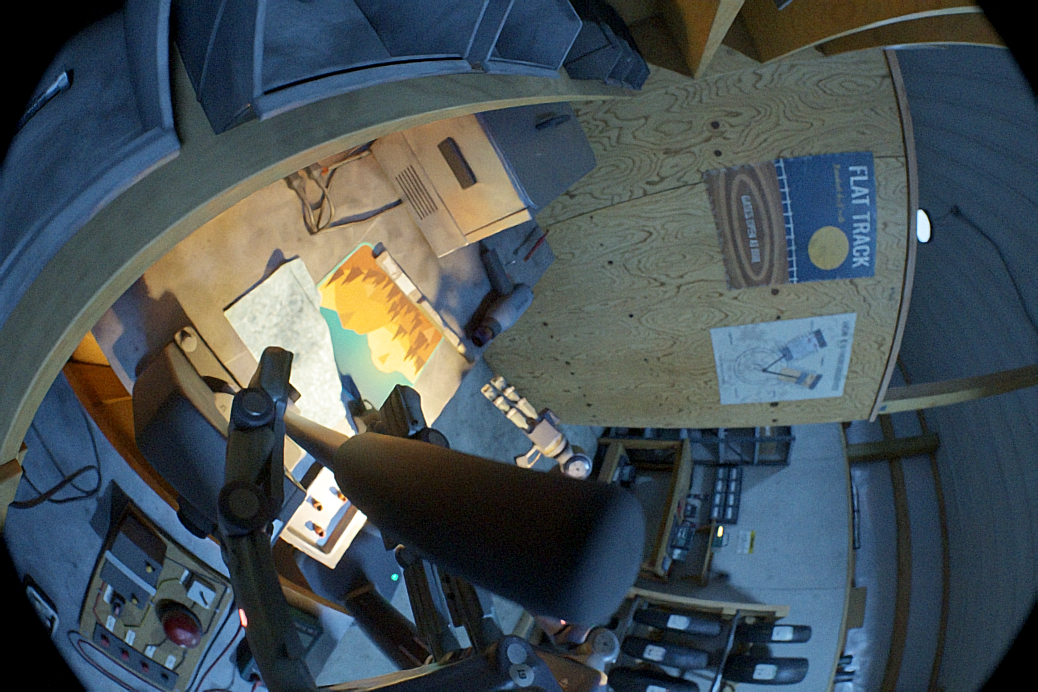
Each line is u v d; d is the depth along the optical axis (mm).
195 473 124
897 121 328
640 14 420
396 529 53
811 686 741
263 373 85
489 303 830
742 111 604
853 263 687
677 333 1226
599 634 541
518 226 956
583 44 263
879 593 974
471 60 120
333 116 96
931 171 920
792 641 900
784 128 572
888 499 1459
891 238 553
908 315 1941
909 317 1922
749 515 2149
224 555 54
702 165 772
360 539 951
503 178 489
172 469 110
